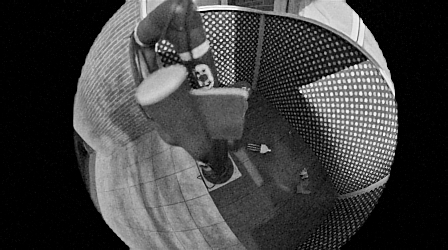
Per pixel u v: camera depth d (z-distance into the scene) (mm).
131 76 772
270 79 825
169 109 111
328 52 280
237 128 231
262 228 371
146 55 170
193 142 194
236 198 504
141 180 1043
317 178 529
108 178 713
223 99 161
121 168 1035
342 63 236
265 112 898
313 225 297
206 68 256
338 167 421
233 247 610
